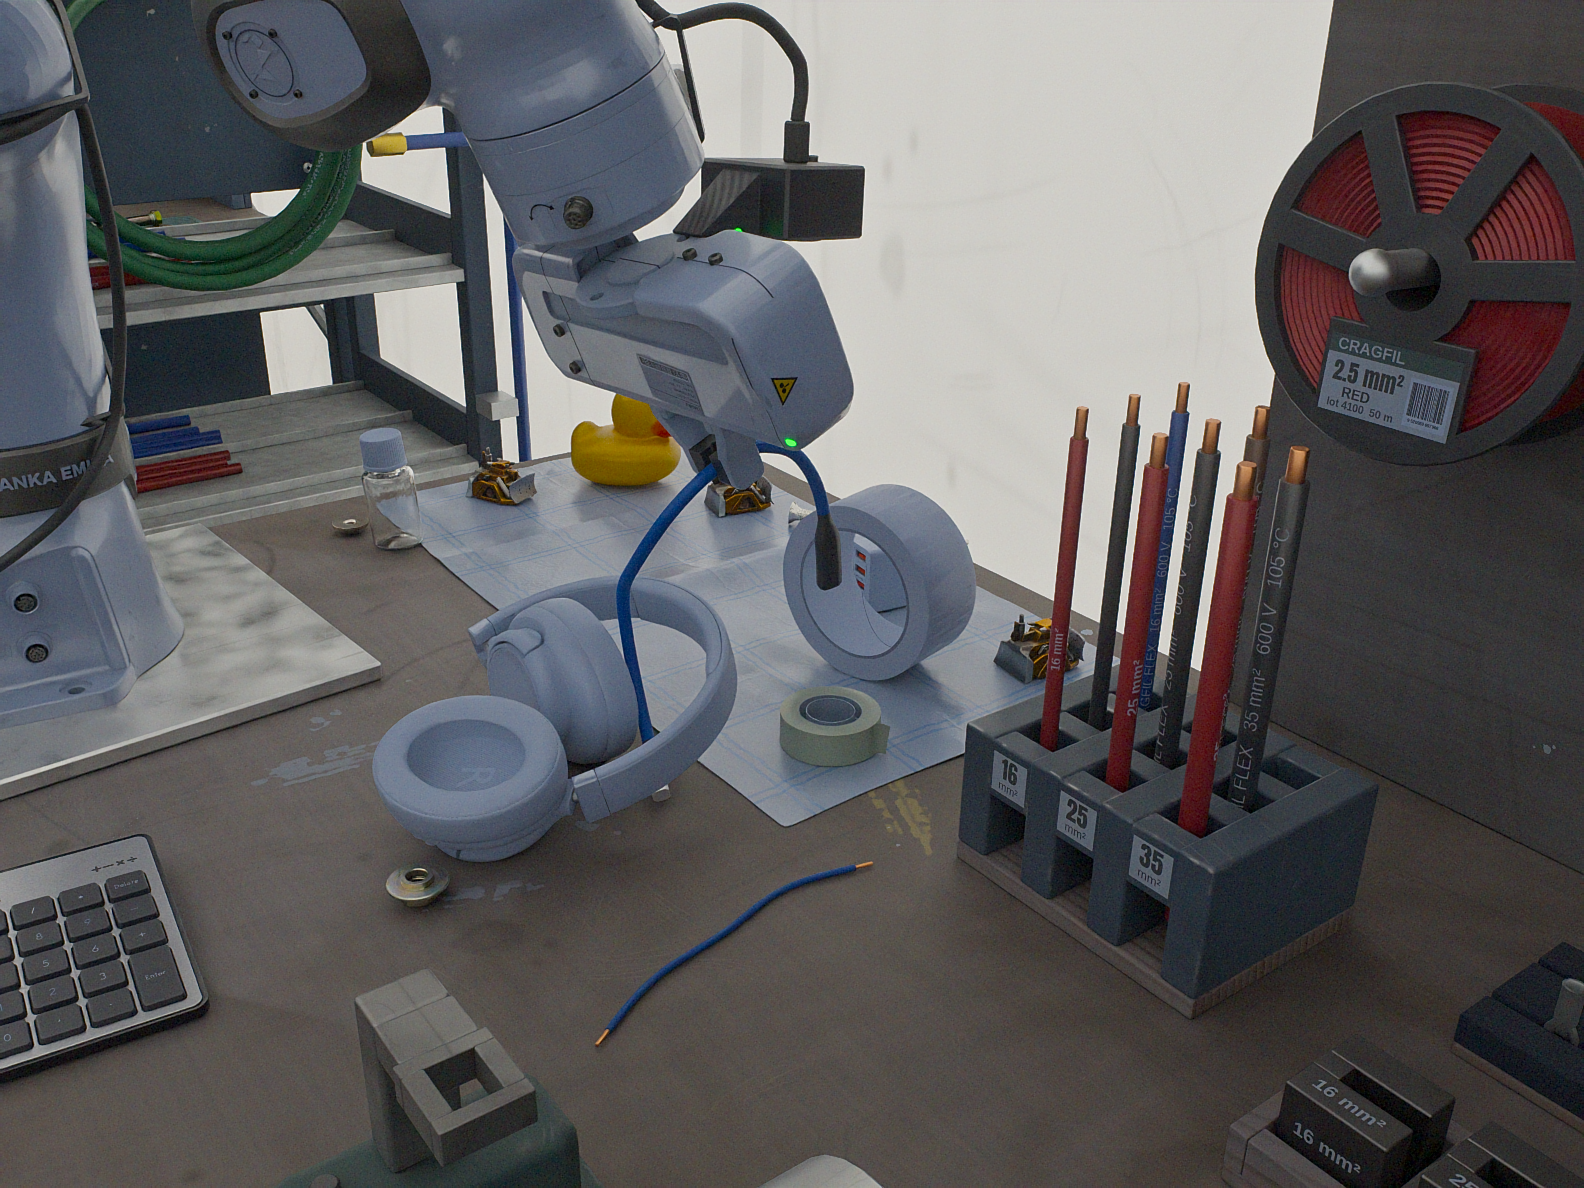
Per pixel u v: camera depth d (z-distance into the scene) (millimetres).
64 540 794
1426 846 727
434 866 682
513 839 683
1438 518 723
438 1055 401
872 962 640
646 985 619
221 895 676
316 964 633
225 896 675
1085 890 673
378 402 1881
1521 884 700
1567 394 604
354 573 1006
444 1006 419
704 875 696
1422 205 606
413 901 660
